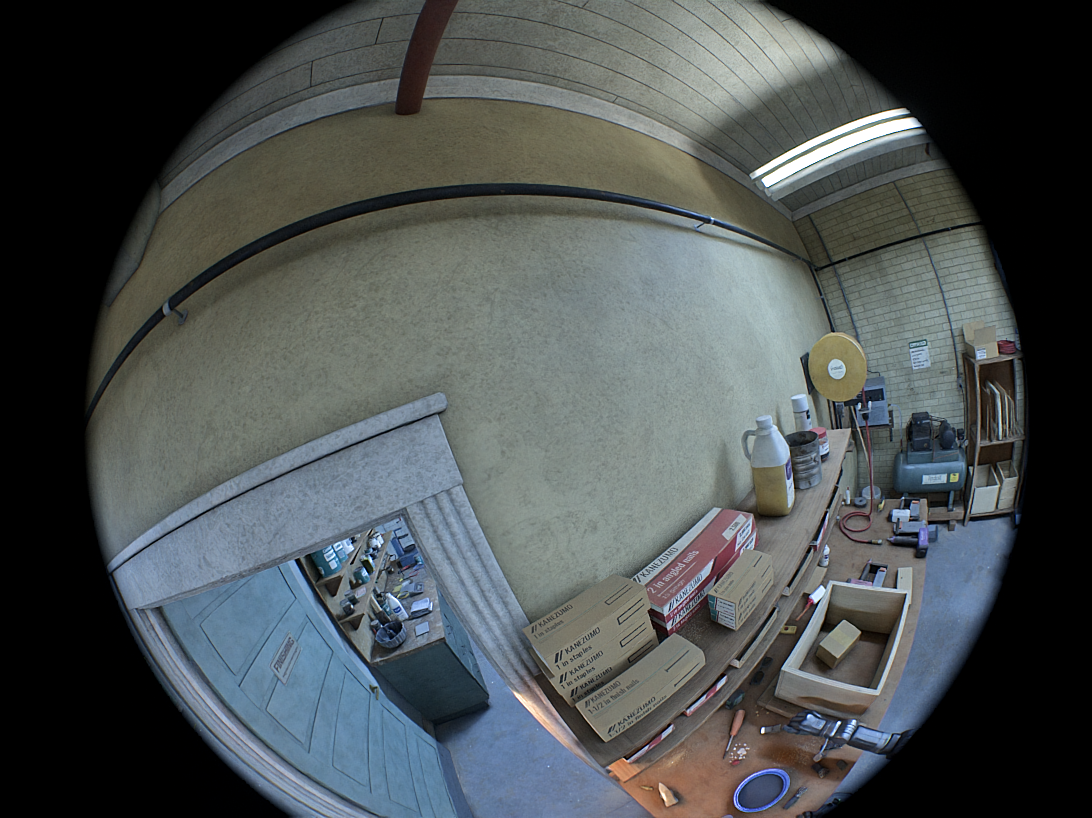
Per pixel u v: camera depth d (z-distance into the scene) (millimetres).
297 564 1217
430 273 431
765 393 877
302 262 326
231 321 261
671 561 520
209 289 223
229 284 250
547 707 436
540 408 501
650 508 592
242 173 196
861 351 833
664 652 350
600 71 473
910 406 1336
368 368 383
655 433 612
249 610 524
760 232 1159
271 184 258
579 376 540
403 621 1832
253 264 274
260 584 684
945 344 779
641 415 598
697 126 788
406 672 1424
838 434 781
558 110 607
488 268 477
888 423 1418
